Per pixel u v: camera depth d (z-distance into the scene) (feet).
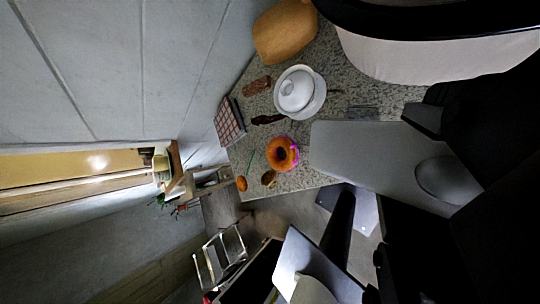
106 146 1.747
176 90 1.388
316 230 3.940
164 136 2.139
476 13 0.195
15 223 3.418
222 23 0.986
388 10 0.266
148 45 0.940
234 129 1.390
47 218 4.058
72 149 1.566
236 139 1.561
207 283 4.195
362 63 0.543
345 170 0.204
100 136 1.608
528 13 0.171
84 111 1.229
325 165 0.230
